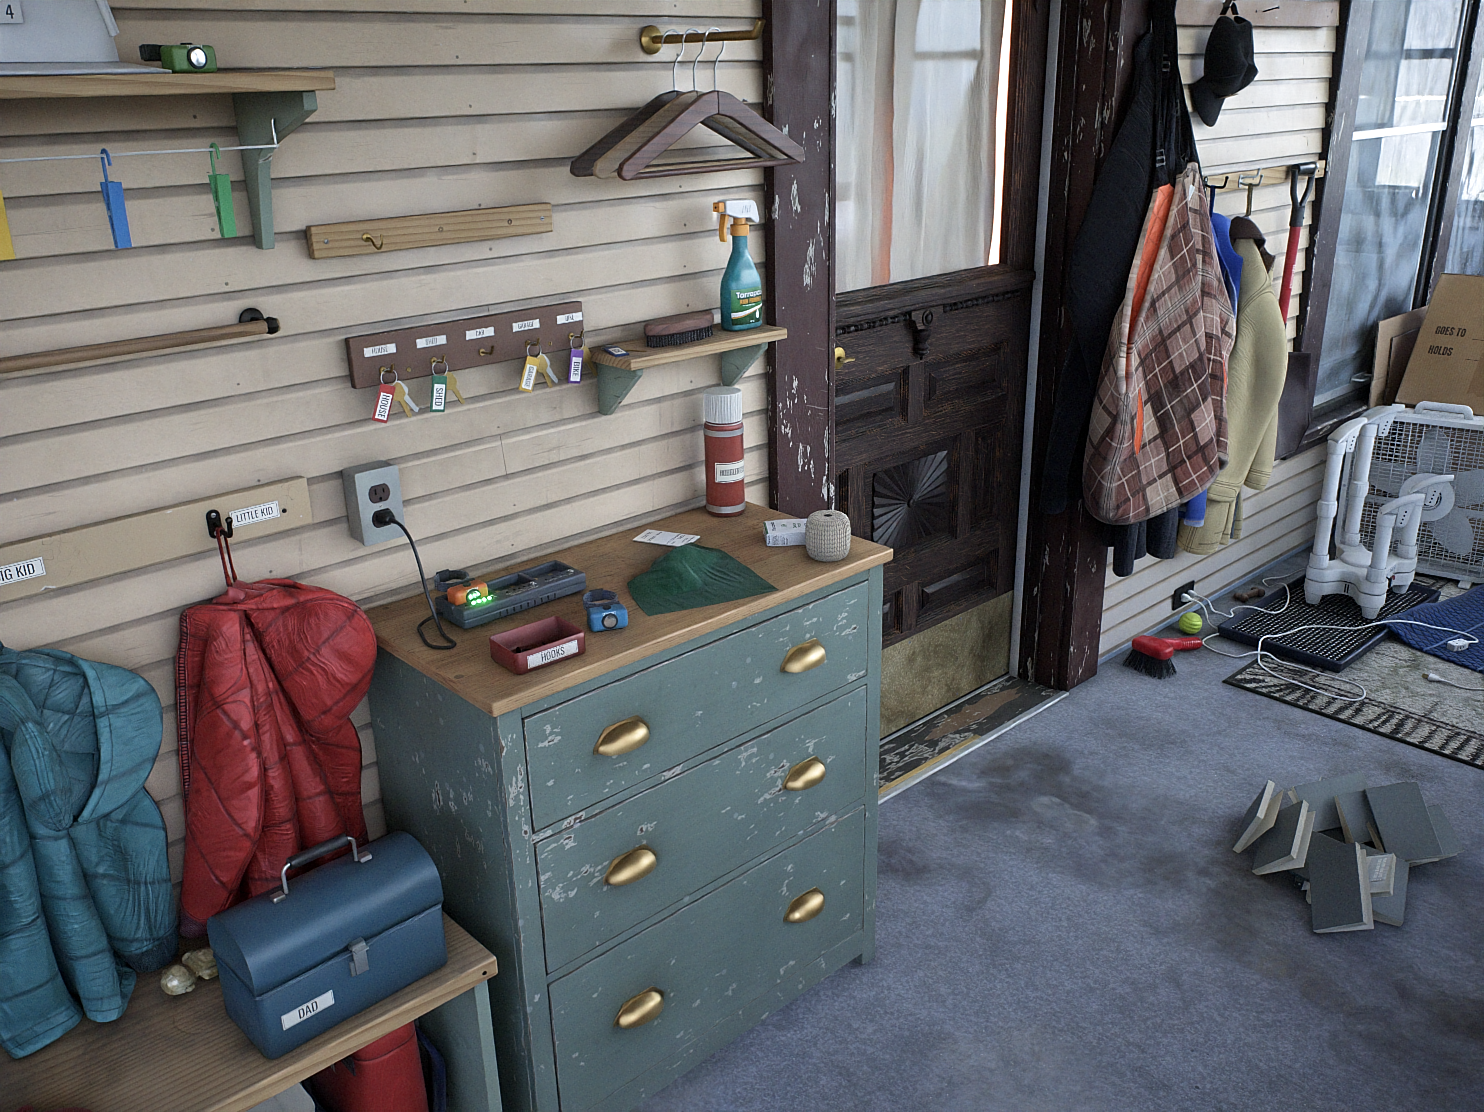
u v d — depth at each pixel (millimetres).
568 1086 1959
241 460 1771
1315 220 3847
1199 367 3002
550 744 1755
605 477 2221
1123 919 2564
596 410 2168
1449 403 4219
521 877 1783
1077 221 3066
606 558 2140
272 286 1734
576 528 2204
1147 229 2929
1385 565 3779
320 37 1697
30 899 1592
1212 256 3091
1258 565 4237
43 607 1641
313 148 1727
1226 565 4083
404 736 1928
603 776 1841
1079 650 3485
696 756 1970
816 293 2422
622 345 2131
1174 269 2939
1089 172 3008
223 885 1791
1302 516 4396
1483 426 3952
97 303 1589
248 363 1742
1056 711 3393
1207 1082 2150
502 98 1901
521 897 1792
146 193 1602
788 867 2203
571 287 2069
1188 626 3797
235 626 1725
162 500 1706
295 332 1771
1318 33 3596
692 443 2346
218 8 1597
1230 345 3292
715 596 1971
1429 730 3245
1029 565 3431
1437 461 4094
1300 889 2645
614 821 1880
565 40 1951
